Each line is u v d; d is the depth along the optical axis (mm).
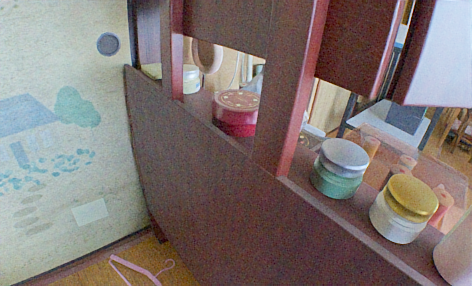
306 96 190
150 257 868
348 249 176
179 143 392
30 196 578
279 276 272
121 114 674
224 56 810
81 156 645
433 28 117
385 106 1881
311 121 1527
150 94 439
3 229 546
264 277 303
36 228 628
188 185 419
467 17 116
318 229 198
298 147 311
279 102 196
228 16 241
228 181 300
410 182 186
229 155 280
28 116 496
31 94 480
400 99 148
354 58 153
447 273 137
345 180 216
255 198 263
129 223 900
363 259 165
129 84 543
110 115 652
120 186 790
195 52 670
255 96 345
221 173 308
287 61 176
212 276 489
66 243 732
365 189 244
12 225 564
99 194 745
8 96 443
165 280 792
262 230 271
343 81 165
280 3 163
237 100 328
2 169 493
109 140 686
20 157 519
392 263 145
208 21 271
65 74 518
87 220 755
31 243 632
